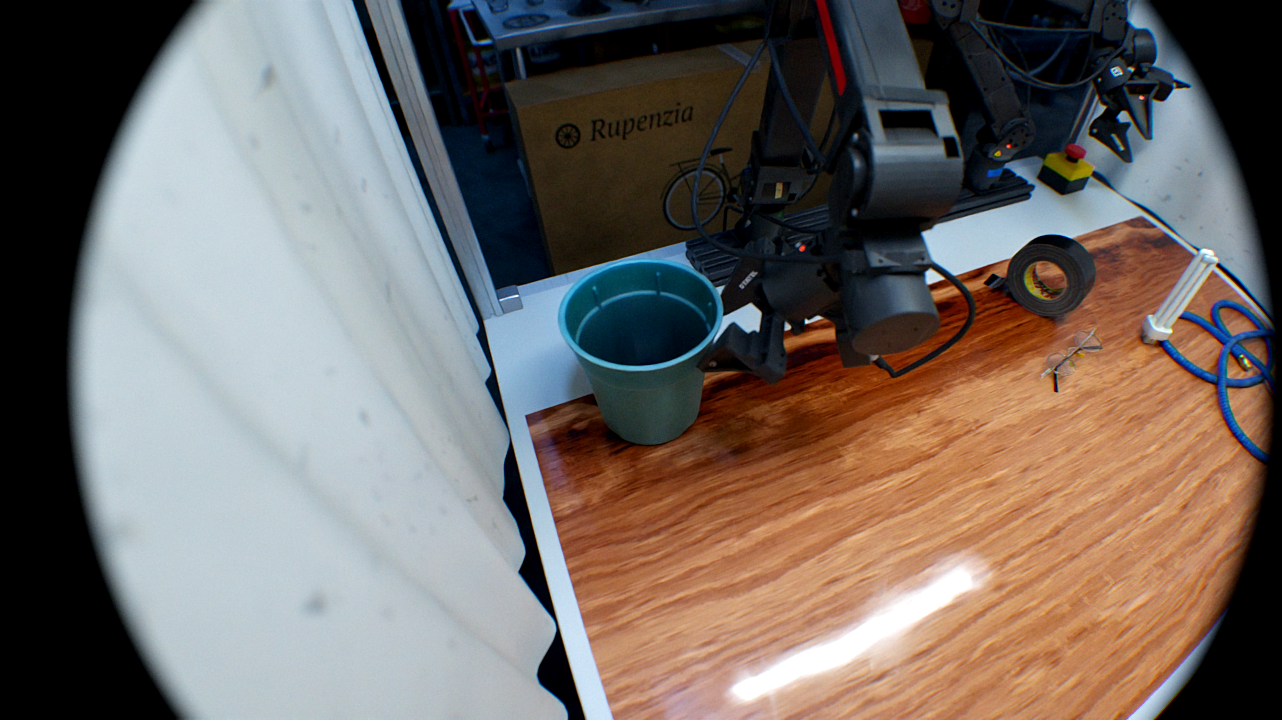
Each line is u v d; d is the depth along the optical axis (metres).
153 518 0.088
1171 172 0.843
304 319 0.172
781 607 0.479
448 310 0.474
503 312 0.754
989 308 0.733
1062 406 0.615
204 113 0.125
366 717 0.150
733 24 2.464
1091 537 0.503
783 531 0.528
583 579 0.502
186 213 0.124
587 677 0.445
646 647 0.460
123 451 0.082
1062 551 0.497
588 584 0.499
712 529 0.532
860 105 0.330
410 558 0.249
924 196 0.326
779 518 0.537
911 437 0.596
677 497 0.556
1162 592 0.457
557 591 0.496
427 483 0.255
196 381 0.106
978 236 0.849
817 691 0.430
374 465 0.217
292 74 0.252
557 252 1.644
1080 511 0.524
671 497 0.556
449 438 0.364
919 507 0.539
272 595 0.121
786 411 0.626
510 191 2.440
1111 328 0.701
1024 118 0.780
